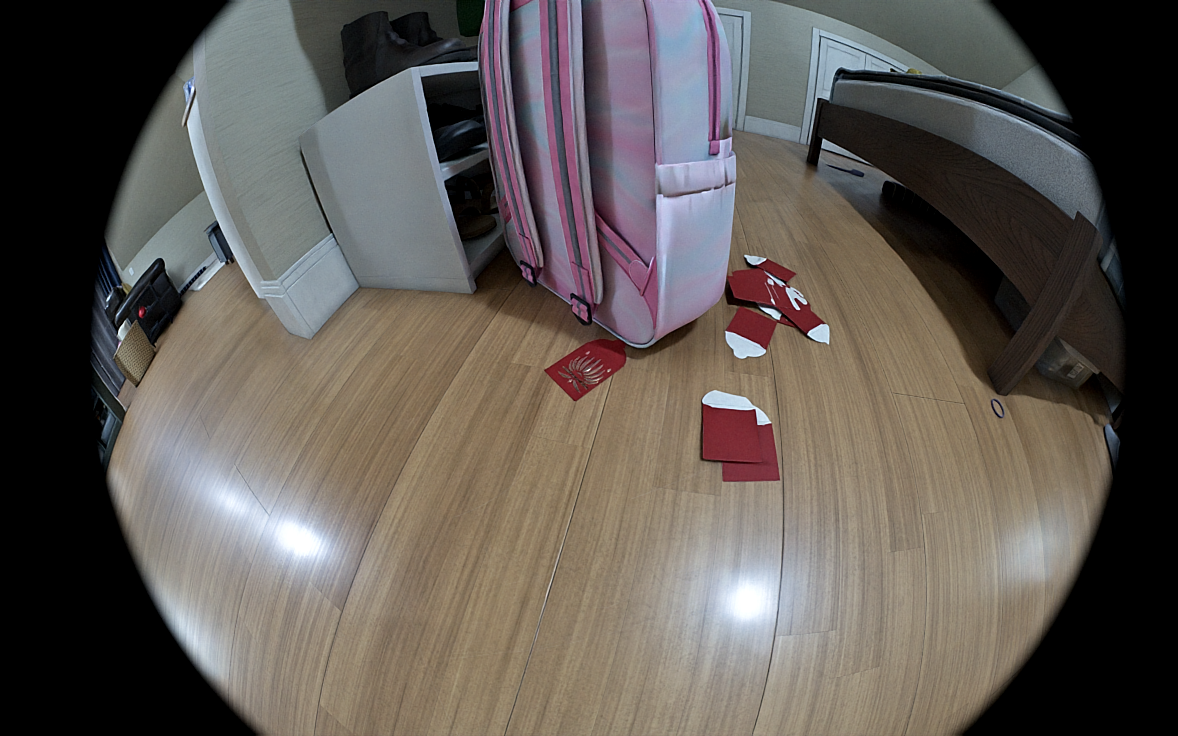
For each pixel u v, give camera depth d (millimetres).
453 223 398
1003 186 206
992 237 277
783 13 1120
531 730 116
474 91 674
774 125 1851
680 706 132
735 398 328
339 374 372
